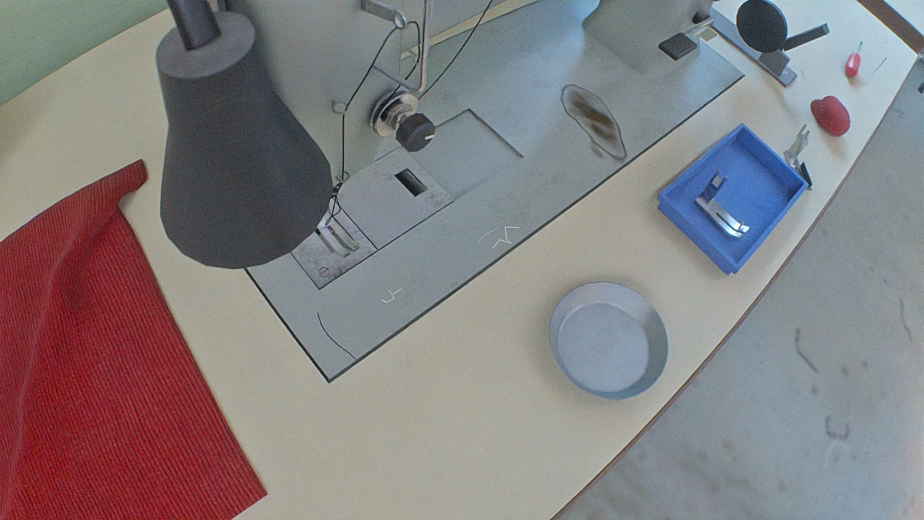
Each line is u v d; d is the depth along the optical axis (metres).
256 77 0.168
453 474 0.322
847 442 1.136
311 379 0.341
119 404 0.312
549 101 0.477
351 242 0.385
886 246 1.460
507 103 0.470
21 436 0.268
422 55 0.218
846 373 1.229
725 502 1.052
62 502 0.272
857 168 1.612
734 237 0.420
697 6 0.466
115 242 0.366
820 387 1.204
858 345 1.274
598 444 0.339
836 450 1.124
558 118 0.468
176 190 0.189
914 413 1.186
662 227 0.426
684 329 0.385
